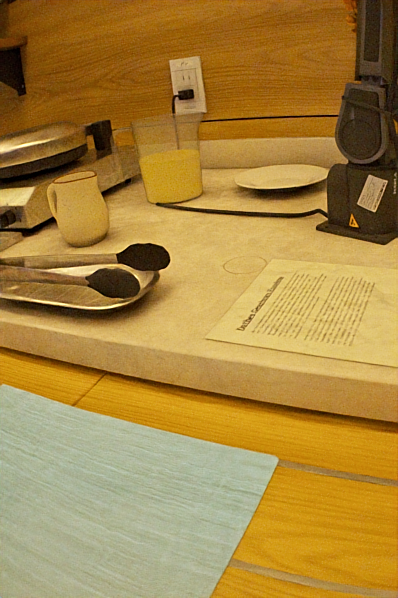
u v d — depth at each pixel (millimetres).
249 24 837
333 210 591
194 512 301
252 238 602
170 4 874
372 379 330
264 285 478
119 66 988
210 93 939
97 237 650
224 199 777
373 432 348
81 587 250
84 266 543
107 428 387
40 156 783
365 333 379
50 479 338
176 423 387
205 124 977
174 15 883
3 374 479
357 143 505
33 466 352
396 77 435
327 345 372
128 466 346
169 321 438
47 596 242
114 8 922
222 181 890
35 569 262
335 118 863
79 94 1062
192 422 386
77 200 620
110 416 404
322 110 866
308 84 852
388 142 499
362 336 376
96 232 644
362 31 455
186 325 428
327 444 345
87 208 627
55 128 805
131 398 424
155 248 481
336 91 837
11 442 379
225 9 839
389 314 400
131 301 442
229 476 327
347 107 492
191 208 733
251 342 389
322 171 799
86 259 514
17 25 1032
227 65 896
